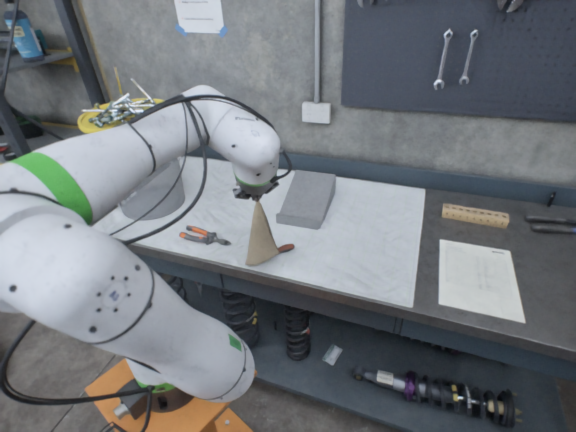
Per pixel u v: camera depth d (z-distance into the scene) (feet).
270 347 5.697
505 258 3.823
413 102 4.488
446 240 4.095
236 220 4.579
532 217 4.263
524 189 4.568
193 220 4.619
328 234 4.269
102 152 1.743
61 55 5.608
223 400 2.174
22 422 5.605
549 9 3.593
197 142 2.277
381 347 5.617
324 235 4.257
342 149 5.238
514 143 4.414
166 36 5.226
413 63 4.252
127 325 1.290
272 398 5.708
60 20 5.707
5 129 4.963
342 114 4.951
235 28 4.817
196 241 4.205
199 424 2.639
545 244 3.976
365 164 5.127
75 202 1.608
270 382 5.246
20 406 5.808
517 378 5.143
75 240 1.159
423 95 4.405
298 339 5.209
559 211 4.450
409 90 4.428
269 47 4.797
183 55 5.297
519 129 4.312
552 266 3.704
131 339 1.350
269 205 4.825
